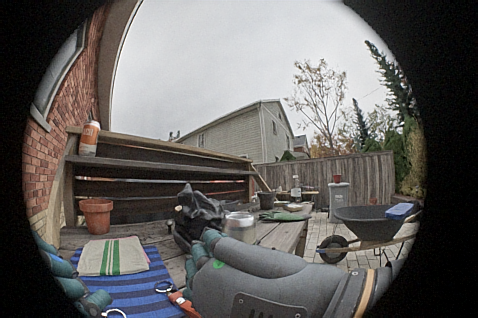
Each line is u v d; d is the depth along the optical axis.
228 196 0.926
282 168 4.648
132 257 0.193
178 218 0.269
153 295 0.116
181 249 0.288
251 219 0.206
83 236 0.201
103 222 0.270
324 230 1.932
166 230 0.411
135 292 0.109
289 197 4.362
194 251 0.102
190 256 0.122
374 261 0.550
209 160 0.818
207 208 0.311
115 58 1.274
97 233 0.245
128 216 1.024
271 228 0.436
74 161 0.214
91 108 1.884
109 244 0.211
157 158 0.570
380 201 1.994
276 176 4.797
